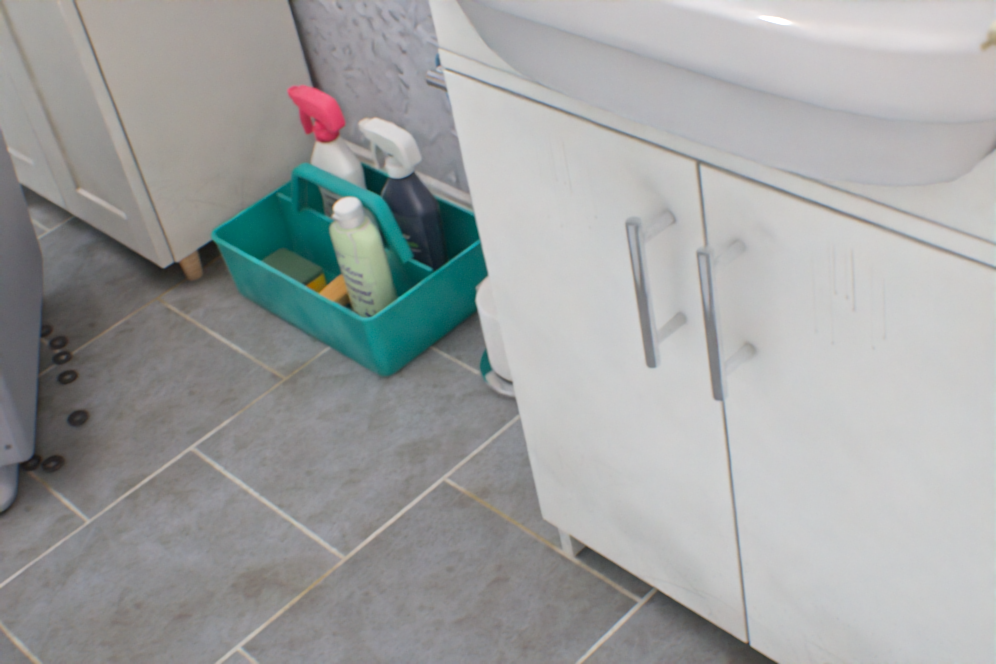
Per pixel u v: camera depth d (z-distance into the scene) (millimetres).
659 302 1163
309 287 1999
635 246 1069
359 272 1806
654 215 1105
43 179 2192
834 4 791
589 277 1216
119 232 2077
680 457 1268
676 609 1494
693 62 851
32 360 1858
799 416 1112
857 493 1112
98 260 2187
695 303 1129
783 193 989
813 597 1238
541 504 1516
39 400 1949
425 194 1877
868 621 1197
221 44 1961
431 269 1841
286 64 2049
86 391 1946
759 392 1132
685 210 1074
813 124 860
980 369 944
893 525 1102
